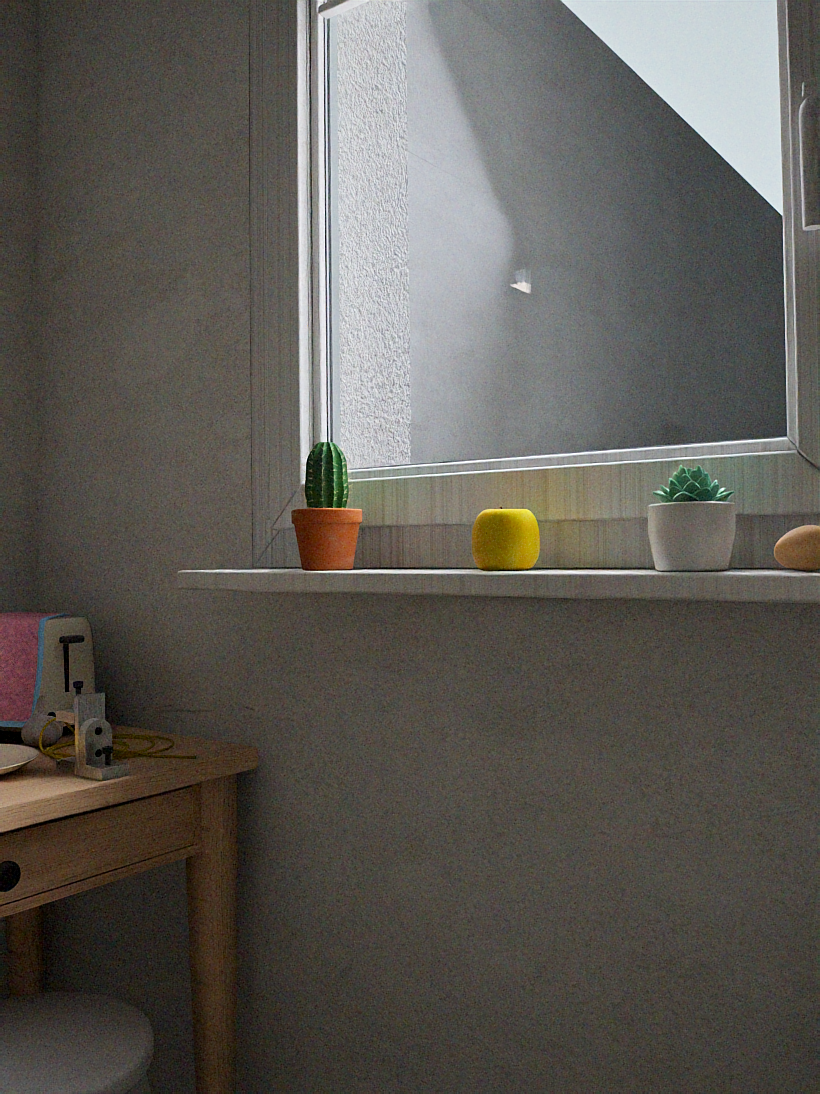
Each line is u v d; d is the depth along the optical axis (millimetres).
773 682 993
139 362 1593
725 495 923
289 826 1397
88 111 1677
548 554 1147
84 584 1684
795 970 980
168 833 1301
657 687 1068
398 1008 1282
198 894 1359
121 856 1239
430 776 1250
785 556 869
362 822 1317
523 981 1169
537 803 1157
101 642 1656
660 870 1066
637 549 1081
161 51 1561
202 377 1502
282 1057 1409
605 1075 1105
